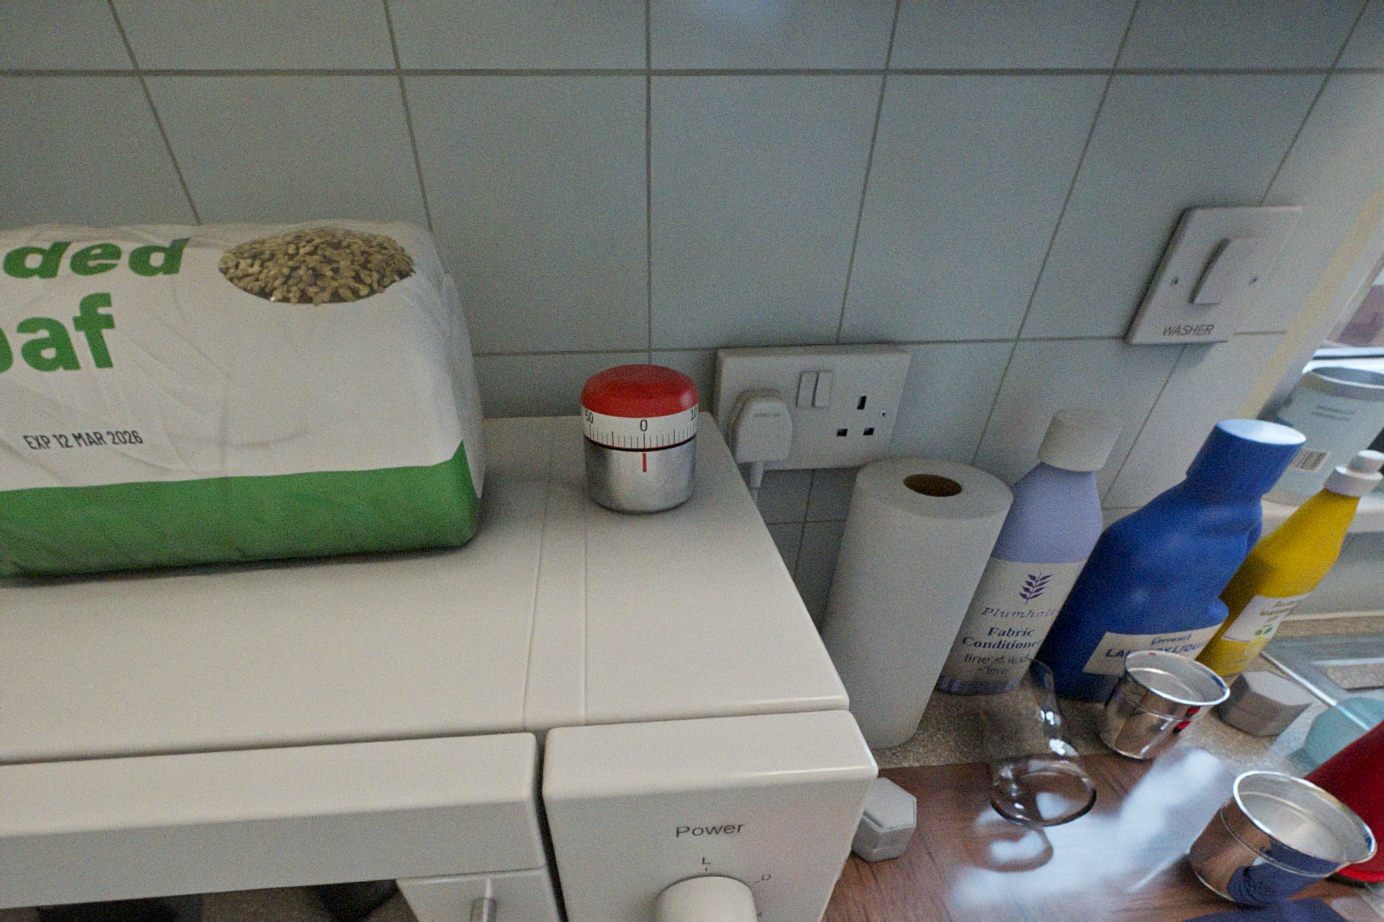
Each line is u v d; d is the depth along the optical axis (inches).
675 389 11.44
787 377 17.69
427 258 9.32
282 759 7.70
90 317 8.22
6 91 13.60
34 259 8.28
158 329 8.37
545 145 14.94
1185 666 20.79
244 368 8.64
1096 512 19.11
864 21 13.97
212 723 8.09
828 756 7.68
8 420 8.64
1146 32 14.47
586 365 18.33
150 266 8.38
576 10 13.49
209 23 13.18
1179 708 19.31
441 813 7.34
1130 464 21.99
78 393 8.57
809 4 13.72
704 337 18.08
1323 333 22.30
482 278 16.65
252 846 7.47
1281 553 21.24
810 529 22.70
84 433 8.87
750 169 15.57
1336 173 16.65
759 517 12.59
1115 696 20.98
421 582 10.72
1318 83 15.35
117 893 7.90
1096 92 15.12
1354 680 24.55
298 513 10.13
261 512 10.05
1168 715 19.63
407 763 7.64
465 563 11.21
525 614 9.96
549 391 18.73
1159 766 21.15
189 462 9.32
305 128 14.39
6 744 7.83
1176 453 21.85
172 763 7.67
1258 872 16.08
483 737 7.98
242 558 10.82
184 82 13.73
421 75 13.96
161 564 10.70
